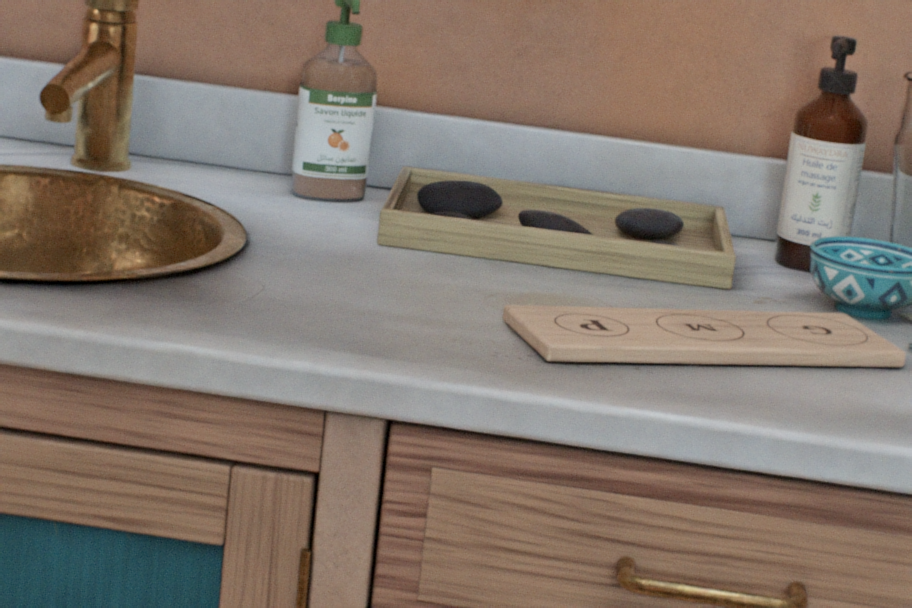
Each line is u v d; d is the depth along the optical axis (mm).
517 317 1459
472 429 1344
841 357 1470
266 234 1656
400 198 1732
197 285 1492
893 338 1569
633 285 1632
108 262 1739
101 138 1794
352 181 1787
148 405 1375
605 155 1831
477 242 1655
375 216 1756
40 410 1384
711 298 1621
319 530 1382
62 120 1663
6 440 1390
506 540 1368
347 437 1364
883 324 1605
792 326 1515
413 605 1388
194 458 1386
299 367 1346
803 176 1723
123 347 1354
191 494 1385
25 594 1425
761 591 1358
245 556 1392
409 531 1375
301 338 1397
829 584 1352
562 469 1353
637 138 1842
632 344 1423
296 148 1782
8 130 1883
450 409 1341
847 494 1337
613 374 1398
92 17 1774
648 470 1347
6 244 1744
